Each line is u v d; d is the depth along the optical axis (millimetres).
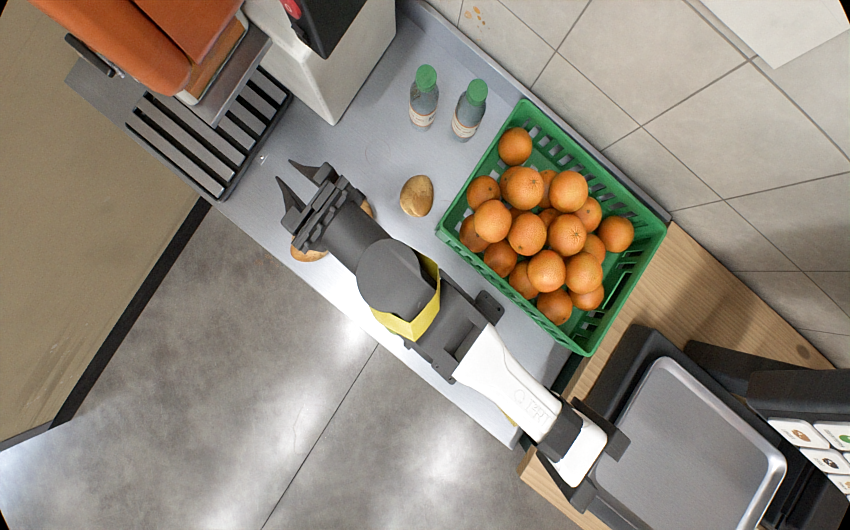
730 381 647
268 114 751
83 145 897
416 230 796
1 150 736
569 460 370
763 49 400
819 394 390
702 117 527
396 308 298
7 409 1138
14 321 994
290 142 783
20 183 811
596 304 747
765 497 654
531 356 807
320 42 451
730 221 661
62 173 889
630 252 826
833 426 382
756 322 779
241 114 748
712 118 518
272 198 778
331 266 784
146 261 1365
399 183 796
